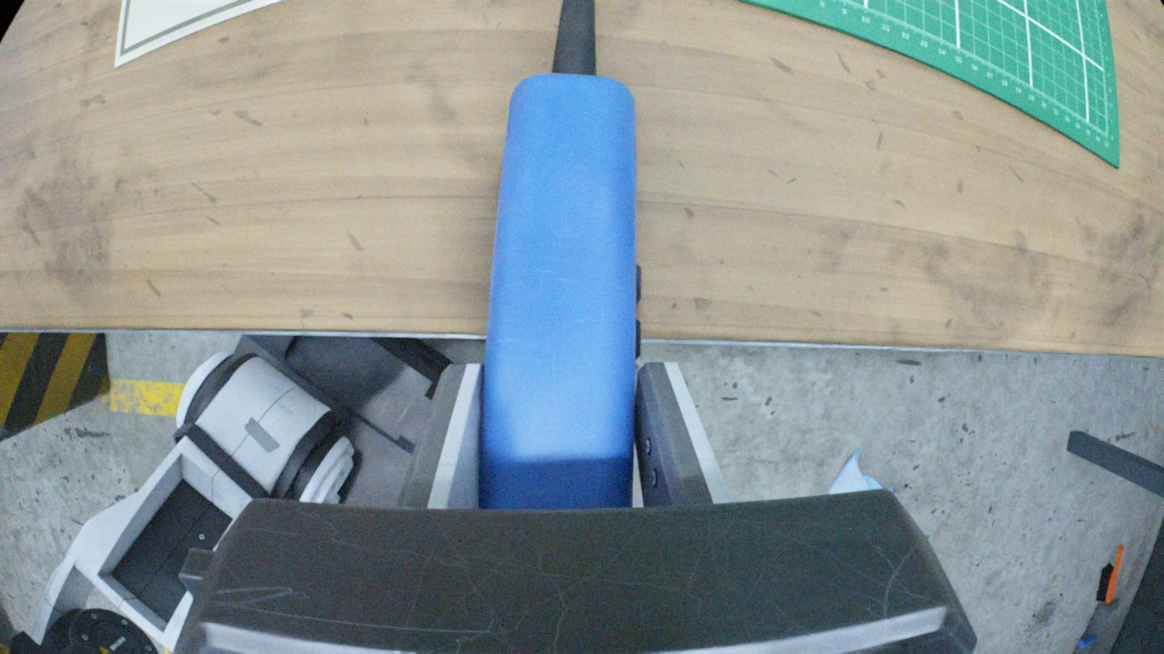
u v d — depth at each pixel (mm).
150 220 185
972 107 201
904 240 209
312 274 195
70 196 177
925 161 204
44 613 303
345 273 196
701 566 65
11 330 187
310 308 197
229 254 191
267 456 507
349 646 53
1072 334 225
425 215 195
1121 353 232
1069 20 192
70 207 178
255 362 559
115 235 184
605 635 57
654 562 66
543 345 124
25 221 175
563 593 62
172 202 185
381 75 185
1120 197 215
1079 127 203
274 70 180
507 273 129
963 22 191
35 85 162
